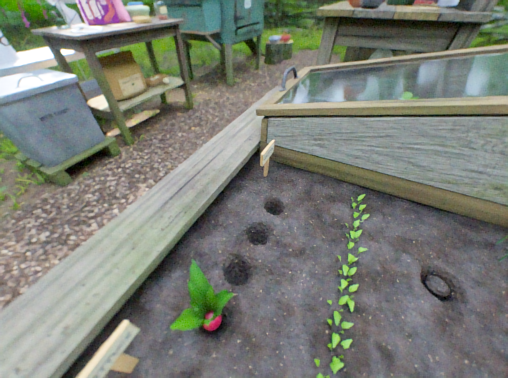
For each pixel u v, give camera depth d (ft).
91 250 1.163
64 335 0.878
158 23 5.083
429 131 1.322
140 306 1.128
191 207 1.389
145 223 1.295
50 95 3.892
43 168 4.265
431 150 1.382
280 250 1.349
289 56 12.155
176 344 1.002
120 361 0.841
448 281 1.230
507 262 1.298
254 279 1.214
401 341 1.019
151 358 0.966
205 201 1.436
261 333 1.039
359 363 0.939
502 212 1.422
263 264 1.277
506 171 1.272
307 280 1.219
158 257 1.158
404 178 1.582
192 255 1.332
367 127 1.472
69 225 3.712
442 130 1.288
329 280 1.224
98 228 3.669
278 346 1.011
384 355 0.963
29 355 0.830
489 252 1.353
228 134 2.082
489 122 1.168
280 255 1.321
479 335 1.025
